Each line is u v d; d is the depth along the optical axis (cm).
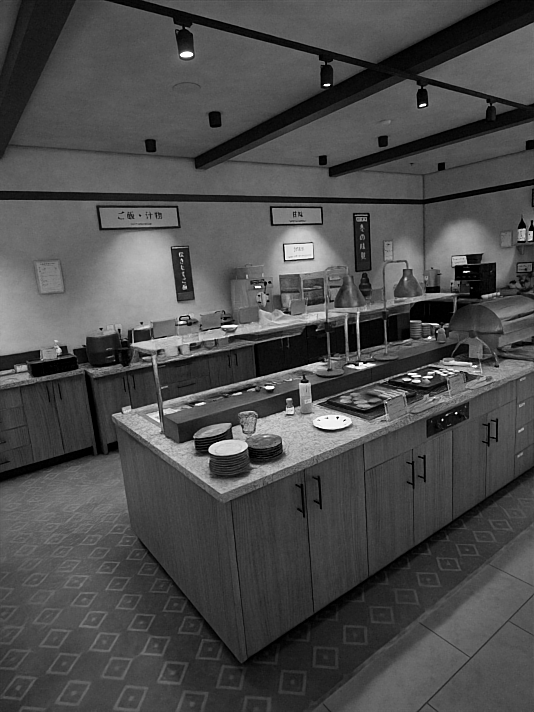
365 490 212.6
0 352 422.6
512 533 262.2
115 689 183.9
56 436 405.1
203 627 212.3
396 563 245.2
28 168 418.9
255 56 275.0
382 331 642.1
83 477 383.6
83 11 213.4
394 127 455.8
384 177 699.2
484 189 675.8
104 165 457.8
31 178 421.3
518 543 253.0
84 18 219.3
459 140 481.9
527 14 226.1
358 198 671.5
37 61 233.2
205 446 199.8
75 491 359.4
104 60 263.8
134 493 261.3
